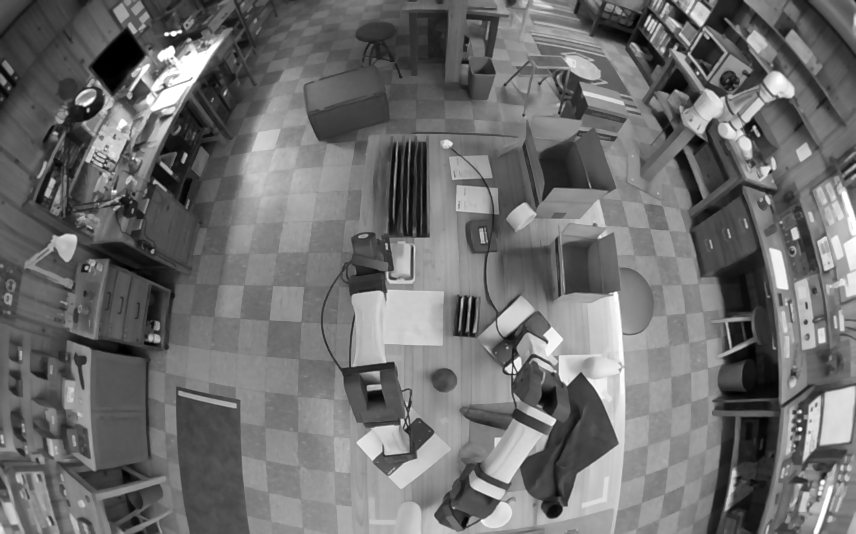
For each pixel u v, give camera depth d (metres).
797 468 0.684
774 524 0.565
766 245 1.205
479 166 1.123
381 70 2.529
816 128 0.748
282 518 1.468
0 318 0.550
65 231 1.041
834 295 0.782
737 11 1.051
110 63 0.932
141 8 1.215
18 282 0.727
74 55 0.788
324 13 2.980
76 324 1.087
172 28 1.242
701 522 1.284
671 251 1.988
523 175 1.095
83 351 1.136
